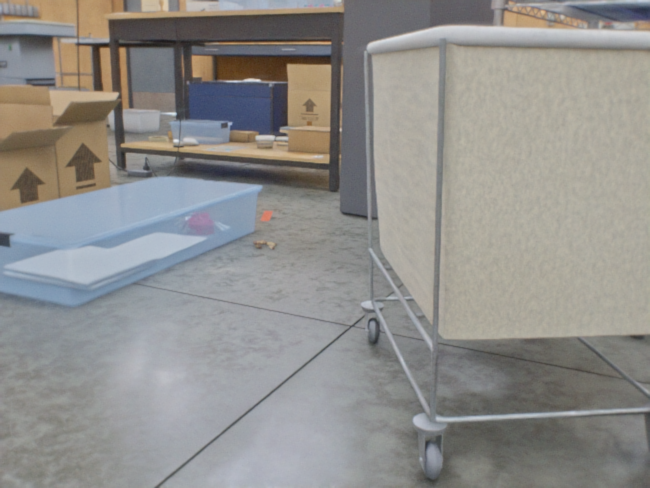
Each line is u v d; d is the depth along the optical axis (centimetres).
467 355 143.4
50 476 98.2
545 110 86.3
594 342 151.3
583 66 84.9
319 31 317.7
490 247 91.6
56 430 110.8
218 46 734.4
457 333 96.1
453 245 91.6
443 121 84.1
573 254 93.5
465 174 88.2
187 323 158.8
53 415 115.6
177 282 189.1
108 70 895.3
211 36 345.1
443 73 82.1
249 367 135.9
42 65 482.7
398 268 125.2
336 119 323.8
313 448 107.1
